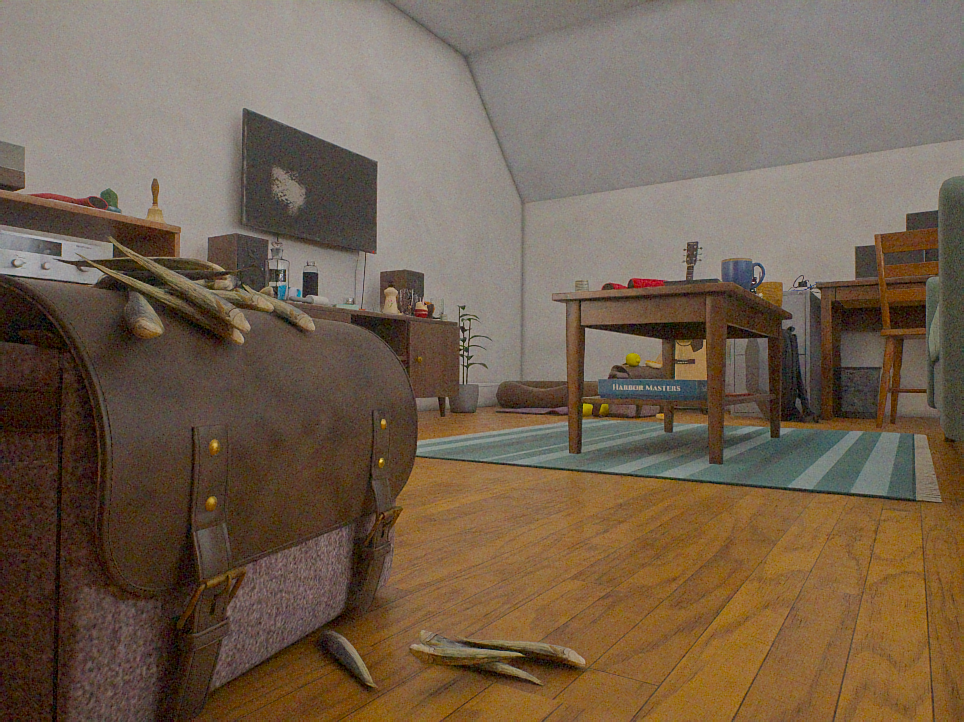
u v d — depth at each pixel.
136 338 0.413
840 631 0.619
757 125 4.313
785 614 0.662
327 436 0.557
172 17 2.878
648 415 3.838
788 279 4.395
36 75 2.429
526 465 1.711
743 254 4.547
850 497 1.310
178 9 2.902
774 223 4.448
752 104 4.235
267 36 3.303
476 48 4.646
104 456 0.361
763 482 1.449
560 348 5.250
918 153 4.032
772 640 0.597
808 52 3.914
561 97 4.694
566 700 0.484
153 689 0.421
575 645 0.583
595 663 0.547
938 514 1.153
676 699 0.487
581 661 0.534
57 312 0.377
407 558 0.854
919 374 4.004
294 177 3.313
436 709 0.470
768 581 0.769
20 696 0.380
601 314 1.919
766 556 0.876
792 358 3.450
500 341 5.153
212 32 3.043
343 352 0.628
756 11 3.871
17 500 0.381
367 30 3.912
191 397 0.426
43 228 2.316
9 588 0.382
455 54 4.668
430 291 4.408
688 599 0.705
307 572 0.564
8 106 2.353
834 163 4.268
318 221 3.445
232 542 0.463
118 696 0.395
